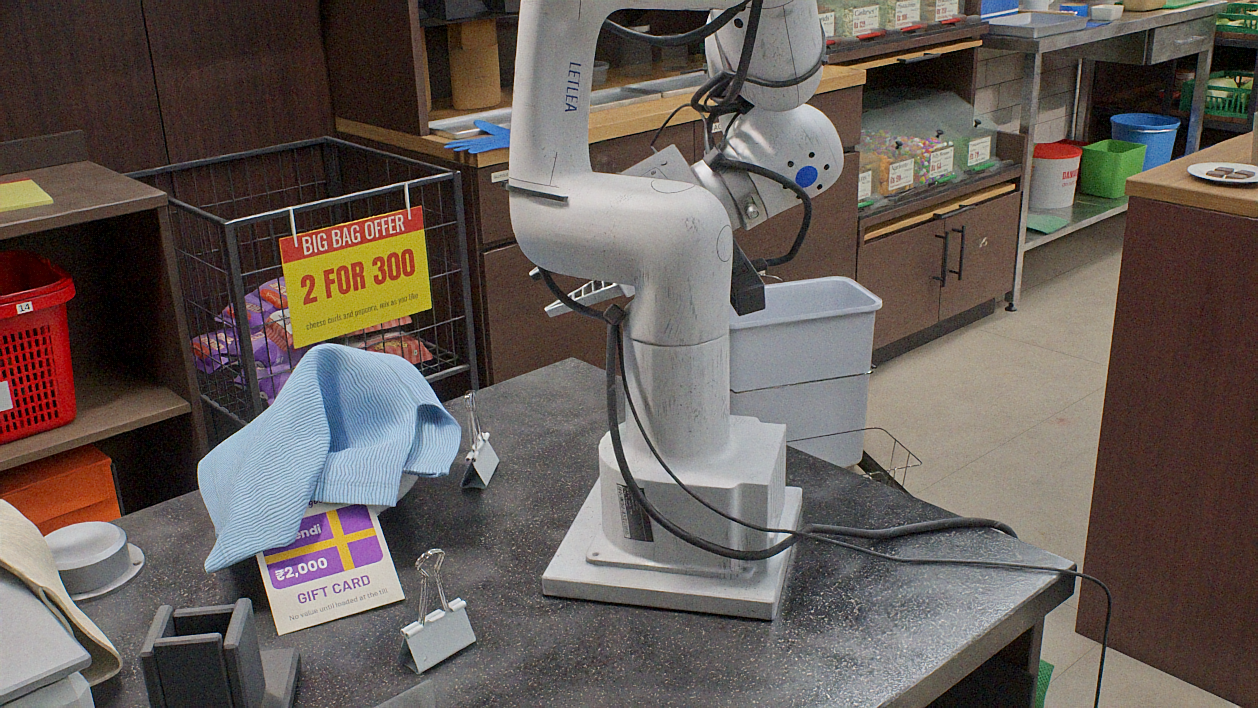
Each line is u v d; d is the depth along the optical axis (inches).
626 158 105.12
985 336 150.99
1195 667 86.65
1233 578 82.63
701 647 34.08
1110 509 88.32
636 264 34.19
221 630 30.79
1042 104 190.04
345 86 106.38
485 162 94.91
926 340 149.21
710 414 35.81
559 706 31.88
